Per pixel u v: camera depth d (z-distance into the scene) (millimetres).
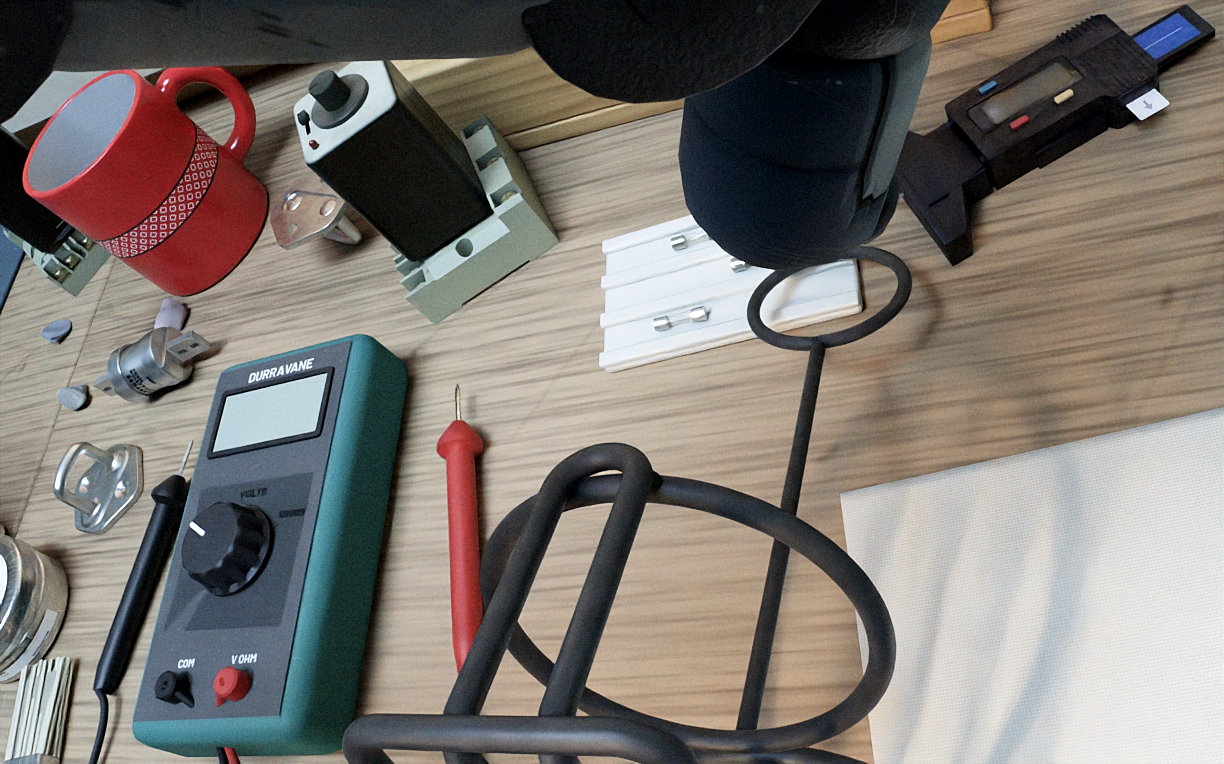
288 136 596
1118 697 275
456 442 406
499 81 456
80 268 614
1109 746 270
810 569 333
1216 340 309
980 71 398
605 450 187
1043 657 289
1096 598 290
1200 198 333
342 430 409
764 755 227
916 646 306
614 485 185
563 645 153
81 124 543
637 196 448
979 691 292
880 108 75
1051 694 283
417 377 454
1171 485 295
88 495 513
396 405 437
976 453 327
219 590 389
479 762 151
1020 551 306
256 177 576
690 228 417
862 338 366
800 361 372
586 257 444
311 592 376
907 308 363
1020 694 287
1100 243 342
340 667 375
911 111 79
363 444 412
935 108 399
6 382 610
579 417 404
